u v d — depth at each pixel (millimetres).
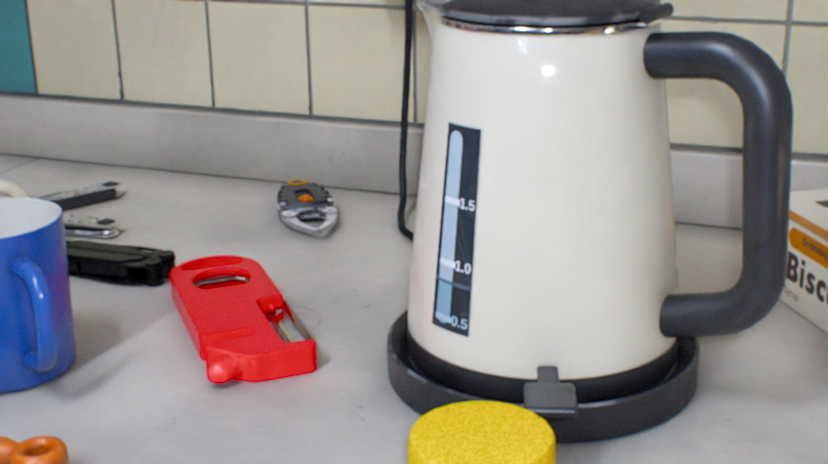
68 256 850
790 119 566
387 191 1030
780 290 593
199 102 1083
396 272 850
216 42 1056
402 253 888
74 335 709
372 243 910
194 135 1087
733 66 564
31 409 658
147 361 715
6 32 1140
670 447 606
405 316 719
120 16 1086
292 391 674
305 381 685
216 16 1048
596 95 578
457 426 527
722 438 614
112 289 828
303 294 813
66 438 626
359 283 831
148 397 670
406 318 718
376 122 1031
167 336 750
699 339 731
